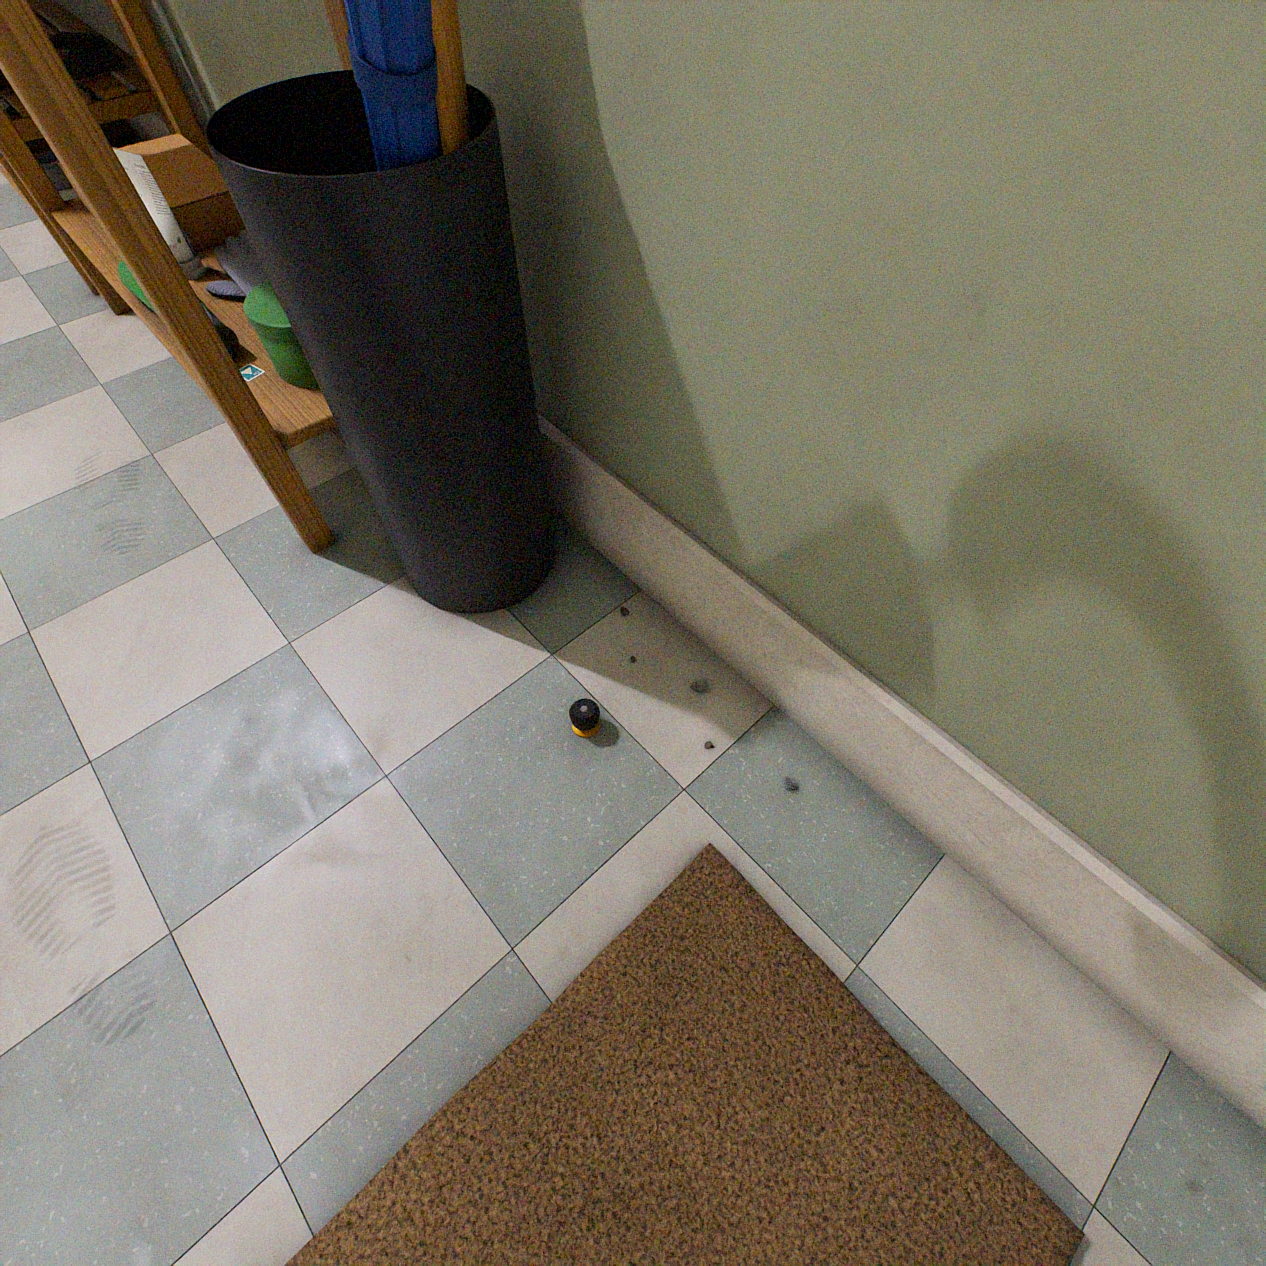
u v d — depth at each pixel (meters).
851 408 0.439
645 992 0.552
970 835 0.588
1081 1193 0.494
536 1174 0.487
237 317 0.848
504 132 0.545
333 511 0.884
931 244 0.341
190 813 0.647
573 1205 0.479
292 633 0.771
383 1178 0.480
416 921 0.594
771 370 0.474
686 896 0.596
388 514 0.666
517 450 0.631
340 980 0.566
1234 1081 0.510
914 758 0.585
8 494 0.891
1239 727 0.365
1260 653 0.334
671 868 0.625
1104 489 0.346
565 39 0.443
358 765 0.678
